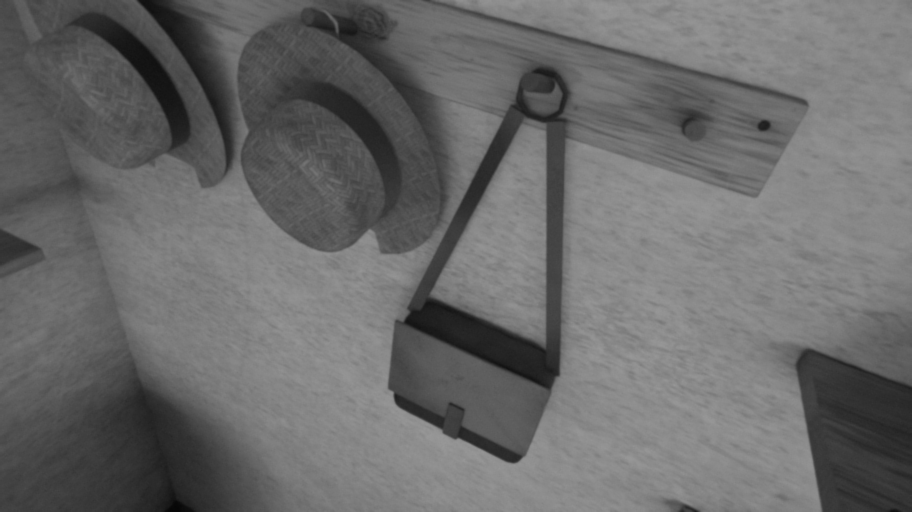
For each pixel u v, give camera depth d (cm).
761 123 43.6
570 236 59.2
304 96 54.5
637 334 61.8
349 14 54.9
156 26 60.9
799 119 42.5
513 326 69.4
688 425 65.2
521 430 67.4
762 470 63.8
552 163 51.7
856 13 39.6
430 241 68.3
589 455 75.4
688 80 44.5
